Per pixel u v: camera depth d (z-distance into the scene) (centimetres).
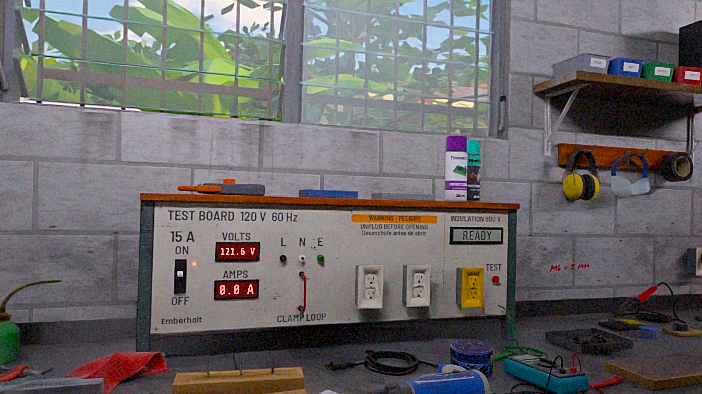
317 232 124.9
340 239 126.8
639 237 189.8
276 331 144.4
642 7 190.8
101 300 132.5
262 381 95.4
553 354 129.1
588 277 182.1
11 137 126.4
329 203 124.5
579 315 177.3
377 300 125.0
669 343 143.2
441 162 164.0
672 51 195.3
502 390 102.8
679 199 196.0
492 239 139.9
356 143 154.9
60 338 128.6
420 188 161.6
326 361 118.5
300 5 154.1
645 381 107.3
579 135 181.2
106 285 132.8
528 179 174.4
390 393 87.6
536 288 175.3
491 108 177.7
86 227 131.4
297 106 153.6
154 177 136.7
